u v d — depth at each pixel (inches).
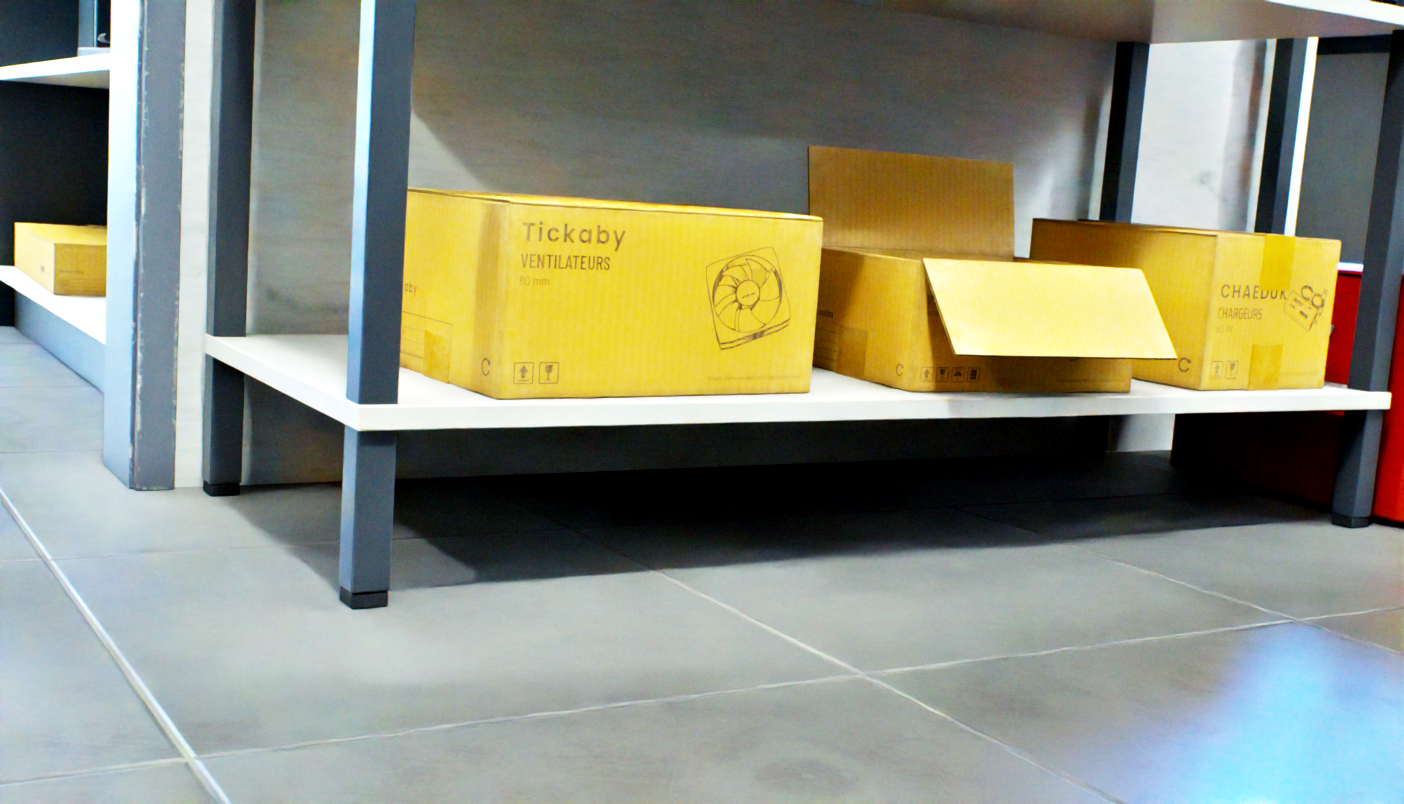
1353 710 43.29
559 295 48.34
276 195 60.57
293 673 40.01
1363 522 69.44
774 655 44.48
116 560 49.41
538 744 36.34
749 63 70.38
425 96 62.98
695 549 56.42
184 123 58.43
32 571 47.50
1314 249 66.23
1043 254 70.66
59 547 50.45
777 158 71.91
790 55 71.41
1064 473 77.83
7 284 104.68
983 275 56.92
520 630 45.10
